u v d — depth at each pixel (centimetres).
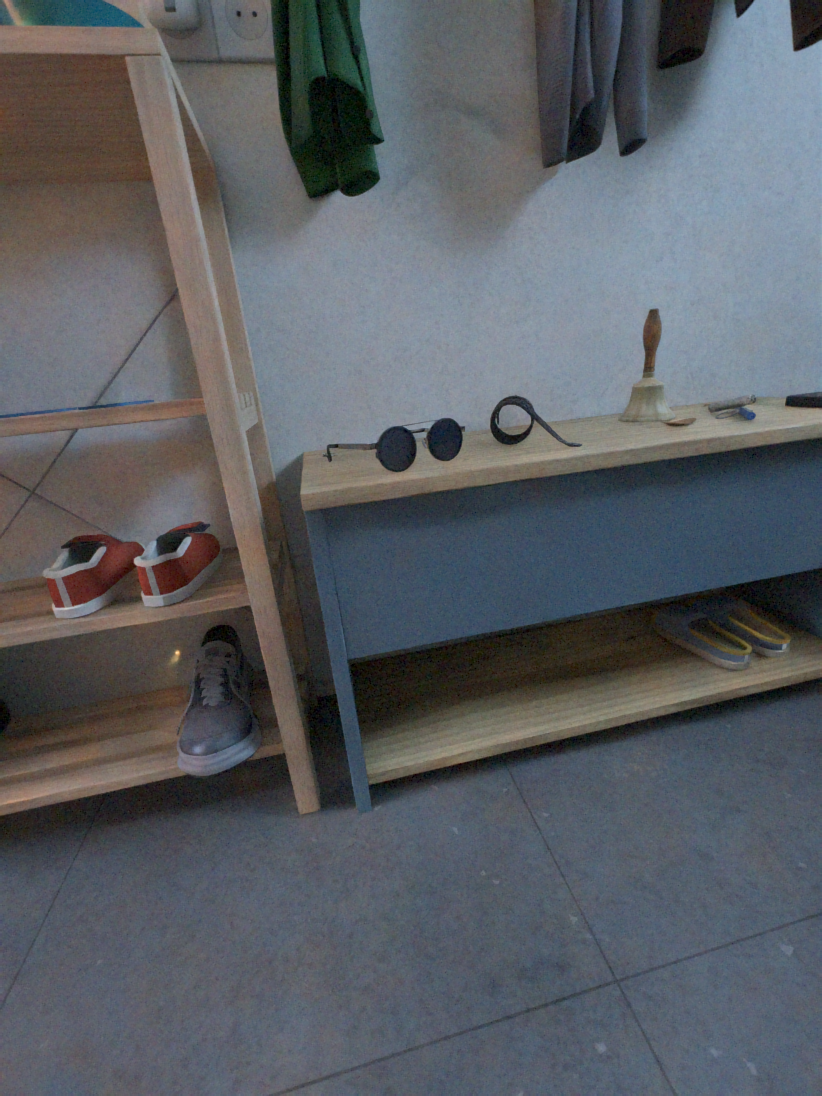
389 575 56.7
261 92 63.3
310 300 71.9
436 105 67.6
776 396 93.1
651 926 50.3
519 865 57.7
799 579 86.8
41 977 51.2
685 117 74.6
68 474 72.5
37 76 41.3
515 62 67.9
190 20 56.6
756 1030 42.0
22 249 63.3
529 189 73.3
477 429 83.1
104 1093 42.1
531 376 82.2
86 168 58.2
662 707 72.6
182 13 56.0
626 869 56.1
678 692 74.9
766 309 87.1
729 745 71.8
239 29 60.1
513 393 82.5
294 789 65.8
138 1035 45.7
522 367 81.4
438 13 64.5
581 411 86.0
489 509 56.7
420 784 70.4
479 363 79.8
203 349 47.4
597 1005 44.6
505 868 57.5
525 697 77.2
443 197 71.3
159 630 82.7
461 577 58.7
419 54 65.5
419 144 68.6
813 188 82.0
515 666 85.3
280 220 68.1
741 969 46.1
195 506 77.7
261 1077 42.1
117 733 73.2
